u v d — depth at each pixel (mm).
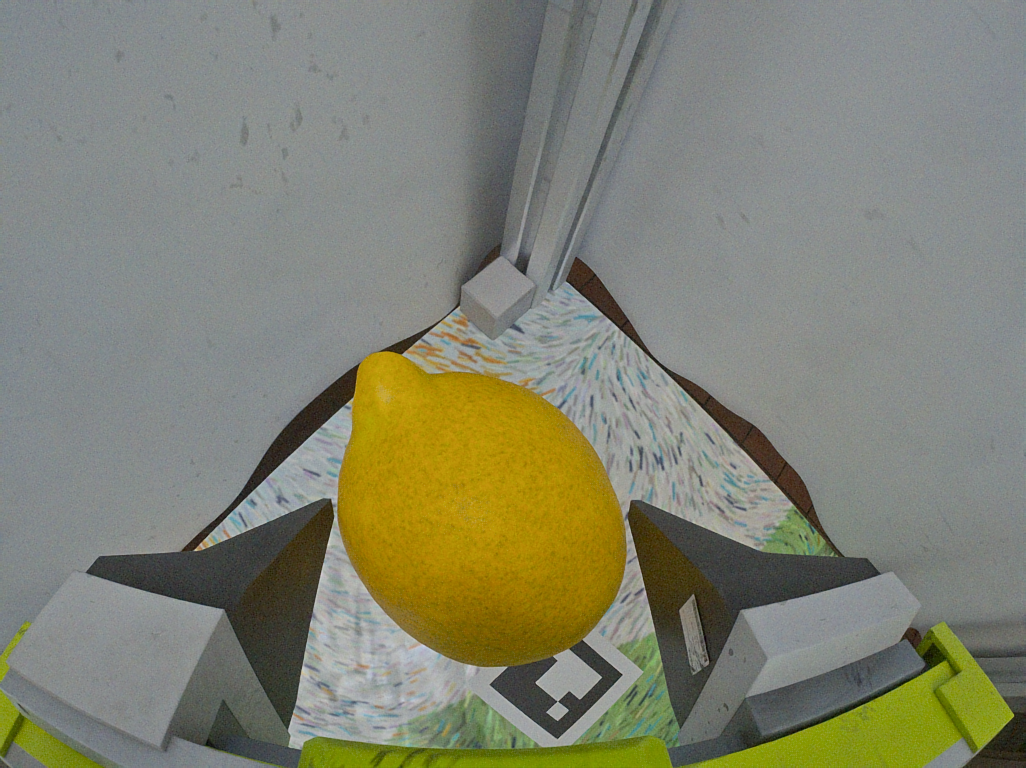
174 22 75
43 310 102
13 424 103
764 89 166
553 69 185
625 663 294
